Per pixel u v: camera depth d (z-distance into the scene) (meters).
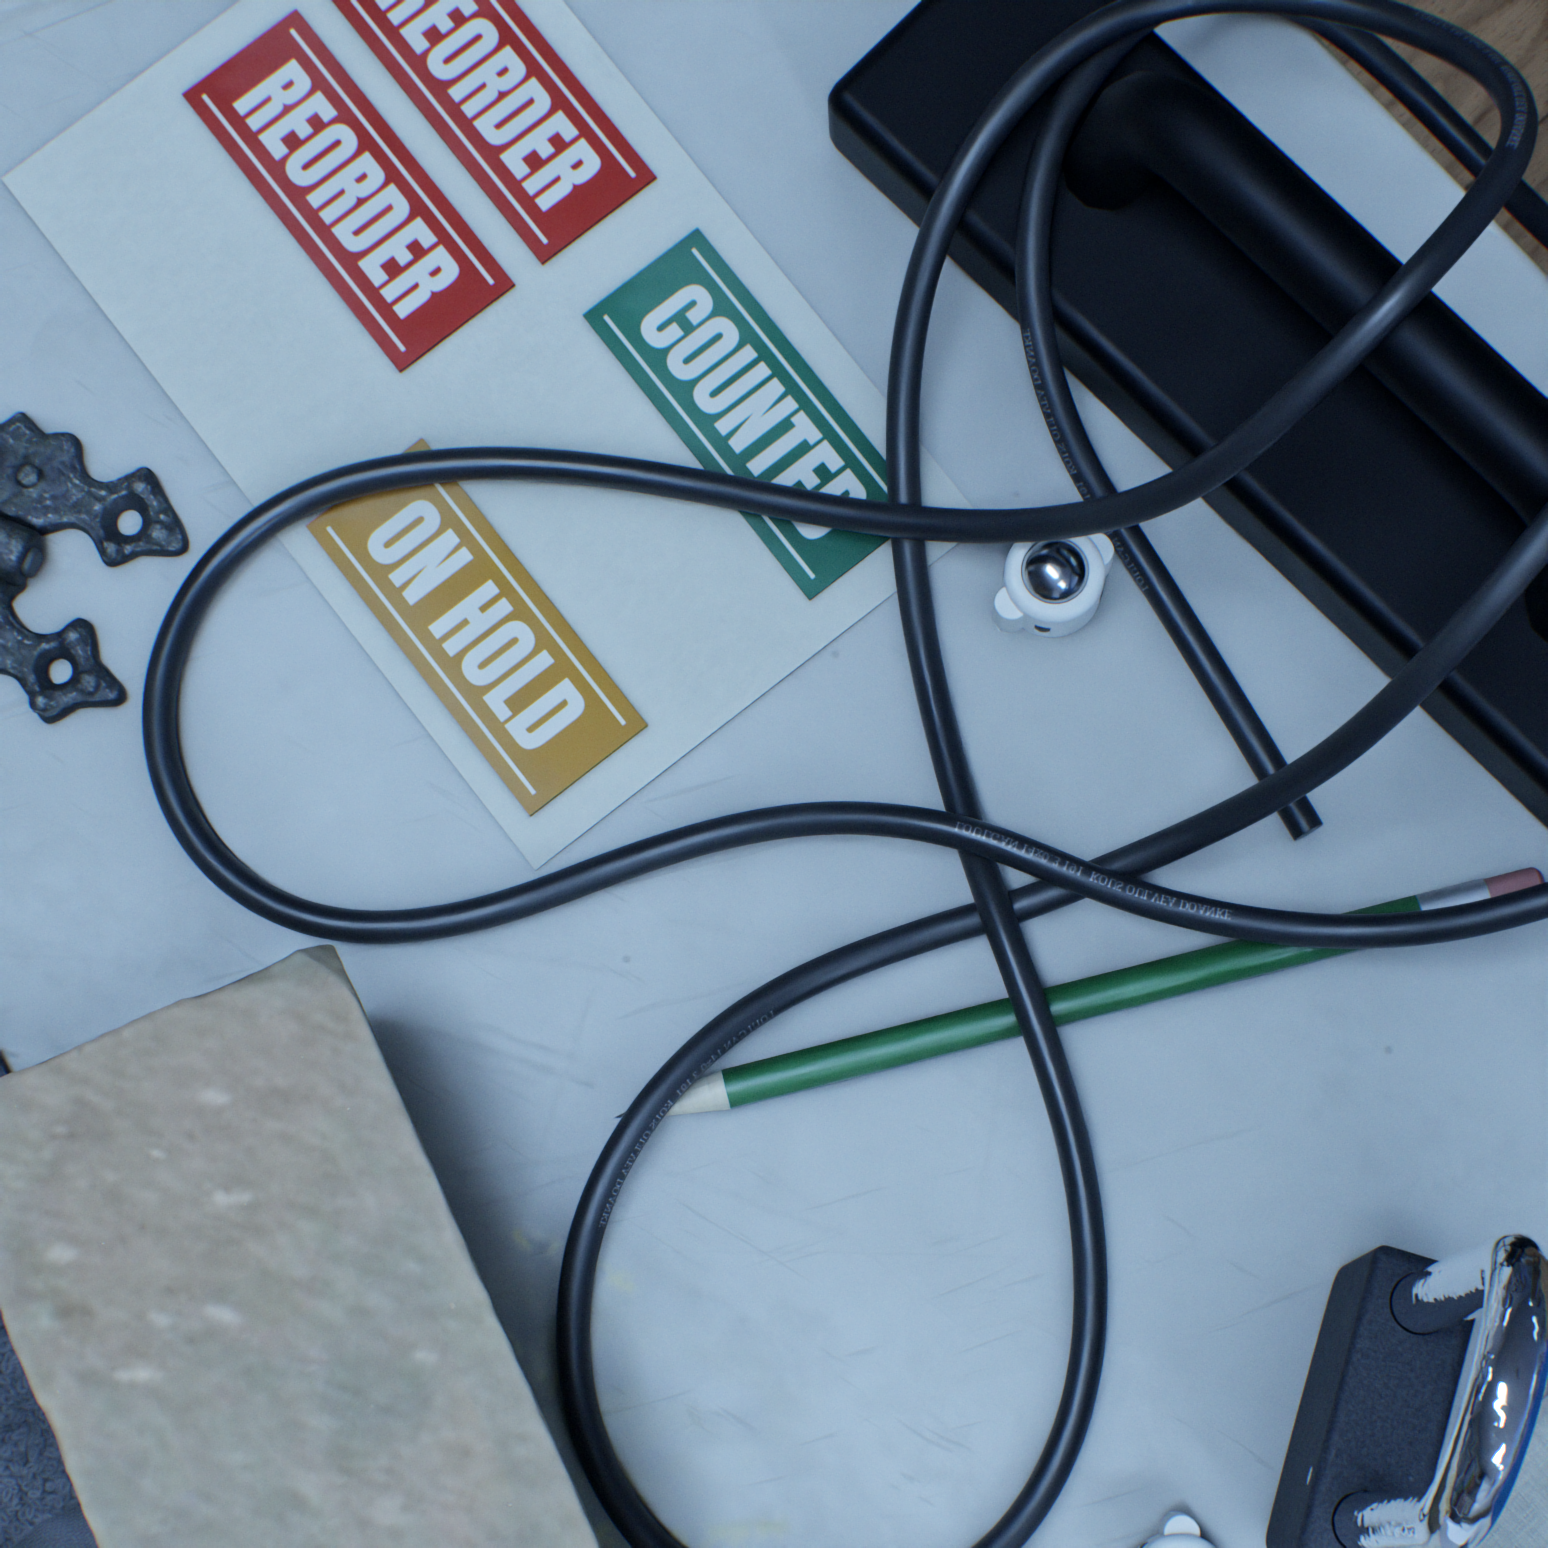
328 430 0.561
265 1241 0.472
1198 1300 0.537
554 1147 0.543
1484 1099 0.541
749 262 0.563
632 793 0.550
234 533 0.553
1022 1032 0.533
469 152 0.566
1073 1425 0.529
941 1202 0.540
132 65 0.572
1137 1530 0.532
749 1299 0.539
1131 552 0.545
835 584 0.555
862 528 0.546
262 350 0.563
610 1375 0.538
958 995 0.545
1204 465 0.504
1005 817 0.549
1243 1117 0.541
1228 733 0.550
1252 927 0.532
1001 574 0.555
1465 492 0.533
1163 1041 0.543
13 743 0.555
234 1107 0.475
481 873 0.550
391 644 0.555
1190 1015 0.544
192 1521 0.464
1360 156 0.564
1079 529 0.525
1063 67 0.533
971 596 0.555
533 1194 0.542
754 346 0.560
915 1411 0.536
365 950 0.548
